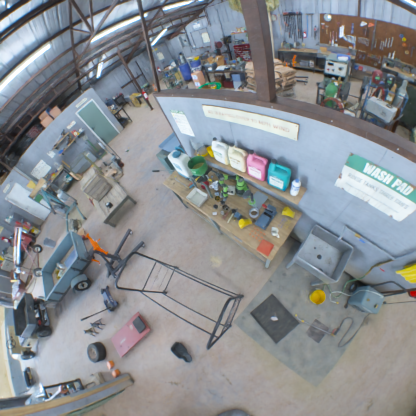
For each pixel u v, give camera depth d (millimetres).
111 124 6404
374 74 1843
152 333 2289
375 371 958
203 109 1475
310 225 1749
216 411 1378
